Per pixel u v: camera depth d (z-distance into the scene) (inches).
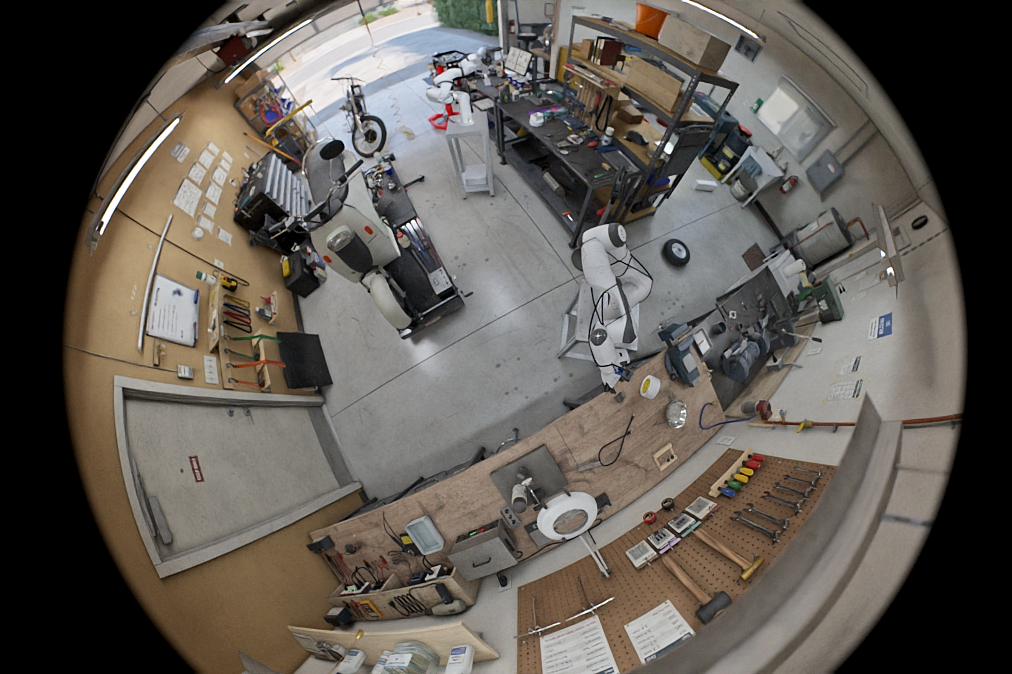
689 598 15.59
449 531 44.06
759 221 97.67
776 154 64.26
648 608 17.73
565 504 25.91
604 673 10.96
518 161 91.80
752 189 95.66
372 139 97.88
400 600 32.56
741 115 66.79
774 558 11.78
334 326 88.73
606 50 39.31
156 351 17.65
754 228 96.46
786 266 56.59
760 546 14.82
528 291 89.58
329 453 74.01
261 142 65.21
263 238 66.04
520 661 16.49
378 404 83.50
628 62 45.21
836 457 13.98
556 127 64.59
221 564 14.47
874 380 12.80
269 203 60.54
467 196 97.58
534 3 78.19
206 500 20.80
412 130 105.16
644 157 59.96
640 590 21.39
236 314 49.27
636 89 42.29
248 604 13.43
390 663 13.66
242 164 55.41
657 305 88.35
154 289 17.27
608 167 59.74
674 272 90.75
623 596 21.90
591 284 37.28
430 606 32.68
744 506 22.51
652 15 20.03
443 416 82.73
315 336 86.30
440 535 43.19
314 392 80.22
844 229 42.19
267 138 72.61
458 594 33.46
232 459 34.10
